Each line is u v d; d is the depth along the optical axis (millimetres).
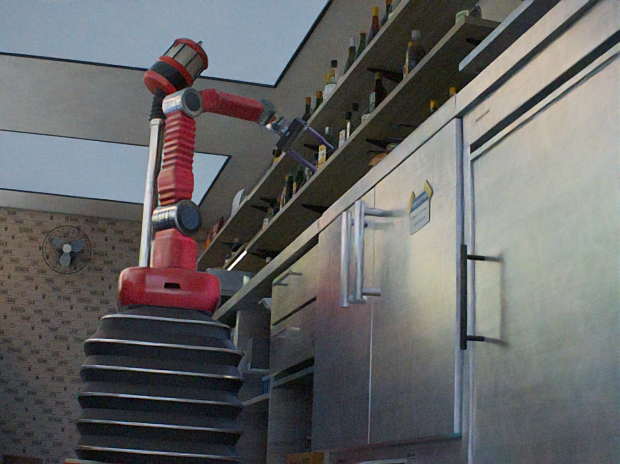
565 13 1447
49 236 7784
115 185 7287
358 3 4438
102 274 8018
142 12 4599
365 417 2157
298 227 5439
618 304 1268
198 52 3505
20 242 7893
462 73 3398
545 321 1460
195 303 3073
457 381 1719
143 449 2871
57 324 7819
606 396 1268
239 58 5084
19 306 7767
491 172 1705
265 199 6031
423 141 1993
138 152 6558
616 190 1301
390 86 4332
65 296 7891
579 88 1425
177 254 3144
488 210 1702
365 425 2151
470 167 1785
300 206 5048
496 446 1567
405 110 3754
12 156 6700
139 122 5996
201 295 3076
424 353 1869
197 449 2916
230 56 5063
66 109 5809
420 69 3385
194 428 2915
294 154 3646
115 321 2981
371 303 2204
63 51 5032
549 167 1498
